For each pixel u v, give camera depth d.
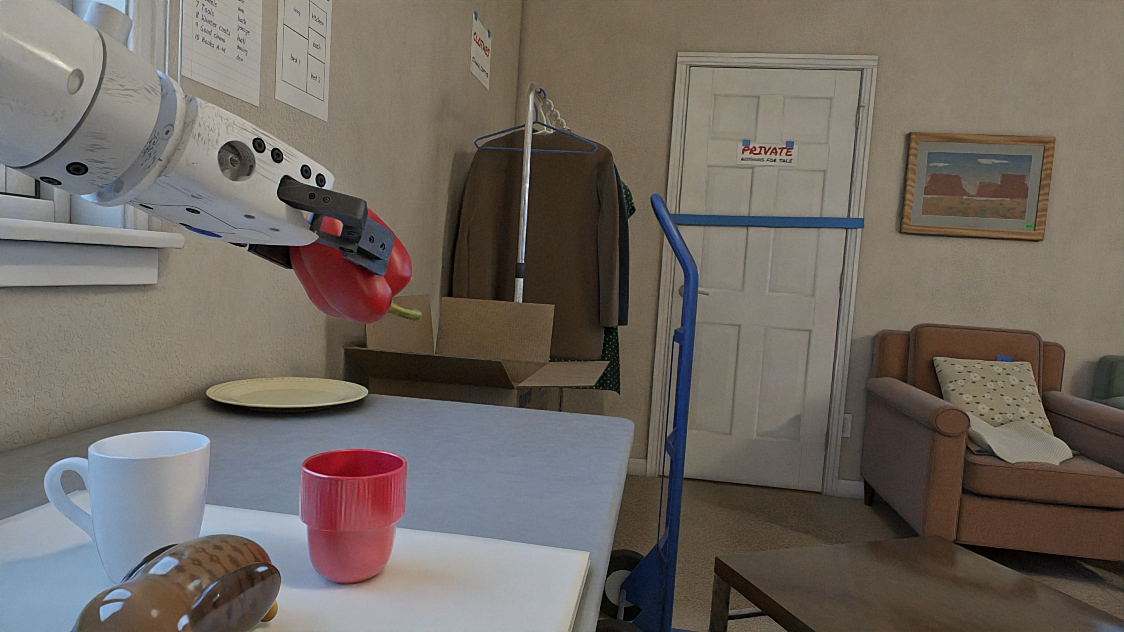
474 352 2.087
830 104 3.237
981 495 2.454
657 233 3.384
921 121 3.175
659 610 1.622
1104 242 3.096
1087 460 2.502
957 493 2.435
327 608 0.490
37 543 0.563
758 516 2.975
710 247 3.356
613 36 3.354
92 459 0.488
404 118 2.047
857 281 3.262
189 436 0.556
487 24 2.832
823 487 3.346
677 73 3.305
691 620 2.033
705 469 3.426
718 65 3.287
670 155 3.335
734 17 3.266
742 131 3.299
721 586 1.388
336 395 1.269
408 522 0.701
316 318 1.616
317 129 1.556
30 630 0.439
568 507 0.776
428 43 2.193
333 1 1.584
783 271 3.313
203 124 0.339
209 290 1.229
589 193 2.428
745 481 3.401
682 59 3.305
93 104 0.299
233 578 0.405
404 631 0.466
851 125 3.222
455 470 0.887
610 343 3.087
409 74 2.059
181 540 0.511
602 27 3.359
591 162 2.404
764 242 3.314
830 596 1.260
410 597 0.514
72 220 1.031
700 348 3.395
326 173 0.409
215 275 1.242
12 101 0.276
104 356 1.008
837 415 3.306
